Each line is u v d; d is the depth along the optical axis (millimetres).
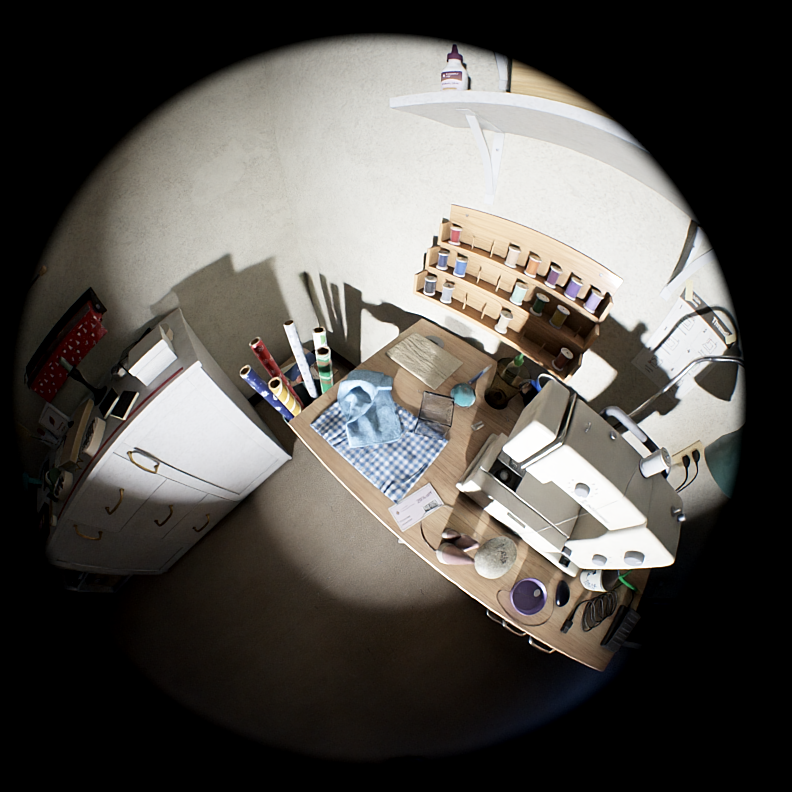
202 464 739
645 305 235
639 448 388
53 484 229
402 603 839
